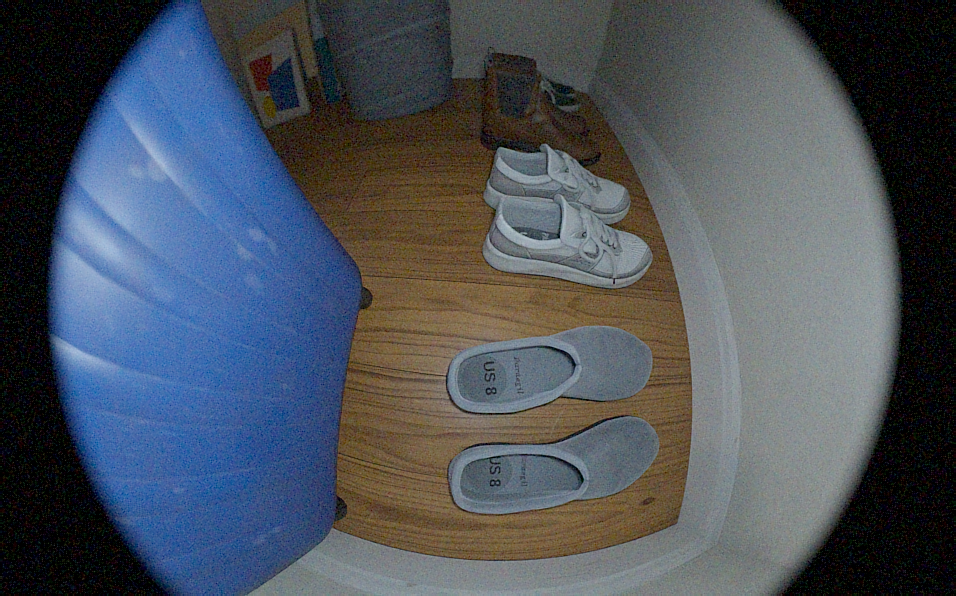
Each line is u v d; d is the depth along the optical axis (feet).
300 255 0.515
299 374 0.524
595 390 0.761
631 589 0.301
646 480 0.733
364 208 1.303
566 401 0.907
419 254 1.170
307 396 0.551
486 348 0.818
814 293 0.246
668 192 1.137
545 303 1.070
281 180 0.401
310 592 0.239
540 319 1.042
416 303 1.073
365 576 0.414
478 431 0.869
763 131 0.334
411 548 0.647
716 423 0.649
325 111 2.030
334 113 1.960
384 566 0.499
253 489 0.269
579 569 0.498
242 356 0.334
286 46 1.169
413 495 0.758
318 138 1.732
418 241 1.199
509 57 1.182
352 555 0.509
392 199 1.322
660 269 1.144
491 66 0.968
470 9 1.326
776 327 0.439
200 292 0.229
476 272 1.129
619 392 0.776
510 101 1.101
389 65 1.292
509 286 1.102
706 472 0.589
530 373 0.915
